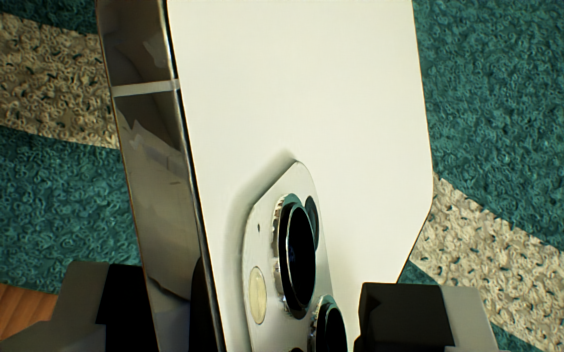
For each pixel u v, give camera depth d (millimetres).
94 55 321
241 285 126
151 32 116
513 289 348
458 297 147
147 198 121
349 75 191
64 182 312
